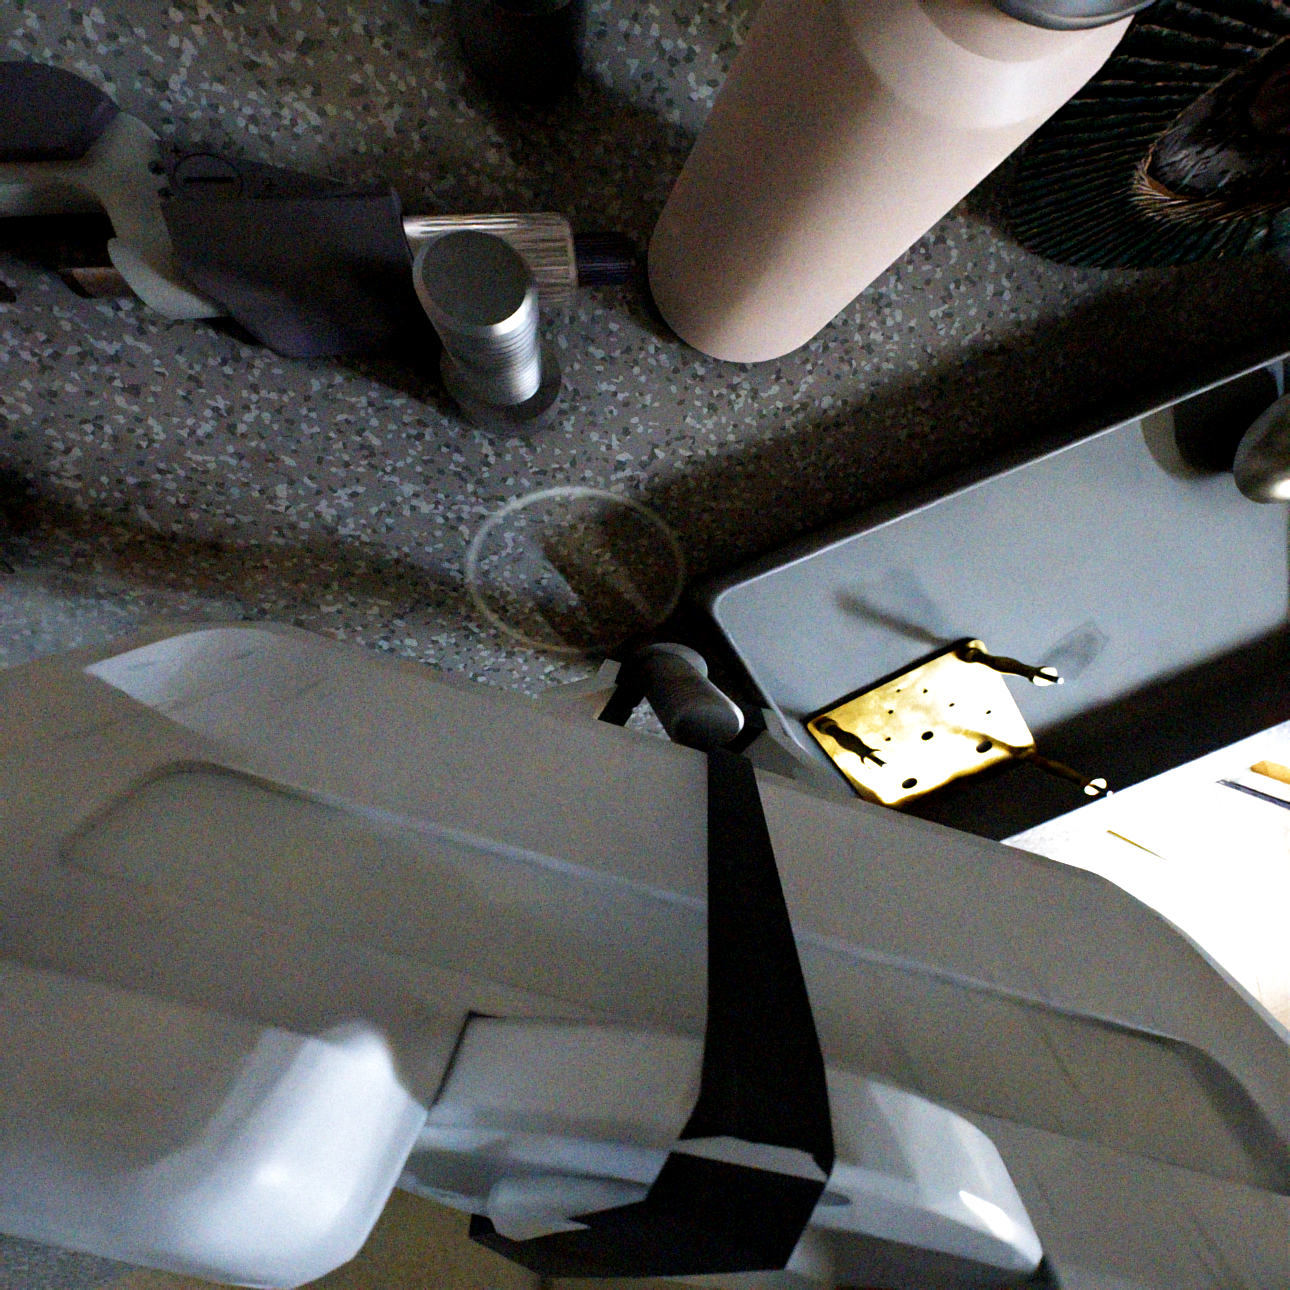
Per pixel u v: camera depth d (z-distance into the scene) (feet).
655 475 0.495
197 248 0.307
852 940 0.200
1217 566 0.638
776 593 0.552
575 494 0.490
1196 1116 0.182
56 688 0.178
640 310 0.438
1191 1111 0.183
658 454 0.488
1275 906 6.823
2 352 0.382
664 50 0.376
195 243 0.306
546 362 0.387
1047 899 0.268
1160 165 0.374
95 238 0.366
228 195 0.322
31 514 0.425
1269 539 0.635
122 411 0.407
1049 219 0.420
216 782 0.182
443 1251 2.560
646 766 0.266
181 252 0.306
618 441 0.477
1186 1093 0.189
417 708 0.250
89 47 0.330
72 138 0.306
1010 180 0.445
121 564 0.450
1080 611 0.630
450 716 0.252
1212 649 0.694
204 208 0.304
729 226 0.301
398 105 0.364
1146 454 0.559
